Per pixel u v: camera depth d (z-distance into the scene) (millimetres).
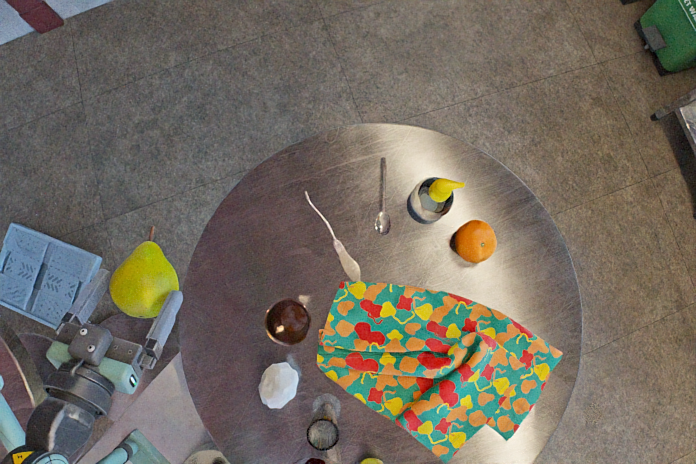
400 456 645
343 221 707
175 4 1885
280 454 645
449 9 1884
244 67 1829
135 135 1776
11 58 1844
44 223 1711
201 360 669
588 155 1772
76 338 322
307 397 661
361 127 734
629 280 1683
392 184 718
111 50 1846
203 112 1793
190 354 670
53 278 1625
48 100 1806
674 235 1716
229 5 1883
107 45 1851
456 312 681
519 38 1863
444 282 692
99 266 1663
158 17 1874
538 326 680
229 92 1809
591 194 1744
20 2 1650
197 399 658
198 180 1744
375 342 650
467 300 683
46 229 1707
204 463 696
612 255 1701
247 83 1816
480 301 687
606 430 1582
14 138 1775
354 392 659
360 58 1837
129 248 1696
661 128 1798
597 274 1687
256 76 1821
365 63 1833
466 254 662
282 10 1878
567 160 1768
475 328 677
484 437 650
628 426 1584
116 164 1755
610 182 1753
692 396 1602
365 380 663
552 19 1884
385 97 1807
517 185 719
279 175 719
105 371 324
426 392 647
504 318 671
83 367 316
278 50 1843
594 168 1763
